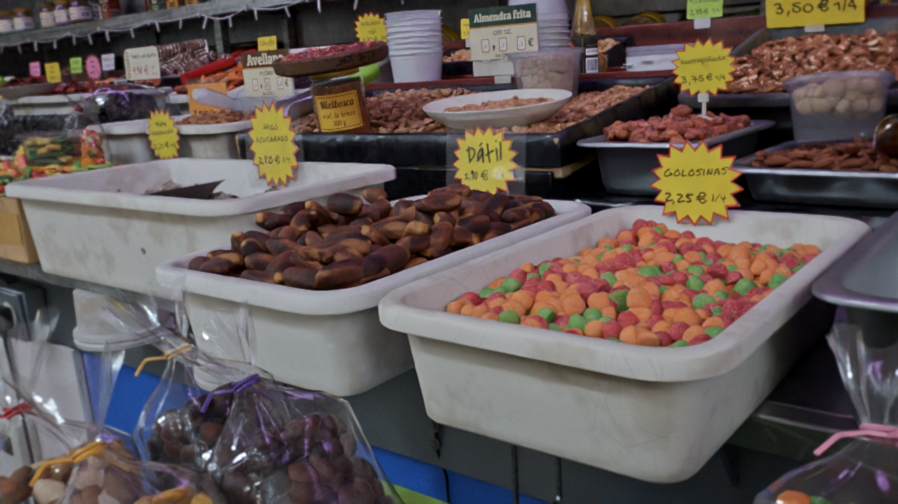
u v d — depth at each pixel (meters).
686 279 0.626
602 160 0.953
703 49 1.033
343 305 0.586
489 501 0.870
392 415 0.913
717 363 0.431
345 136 1.183
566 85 1.251
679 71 1.058
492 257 0.664
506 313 0.551
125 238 0.960
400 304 0.549
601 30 1.626
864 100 0.908
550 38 1.419
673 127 0.900
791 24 1.348
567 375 0.483
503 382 0.517
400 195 1.122
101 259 1.012
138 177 1.254
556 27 1.424
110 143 1.574
